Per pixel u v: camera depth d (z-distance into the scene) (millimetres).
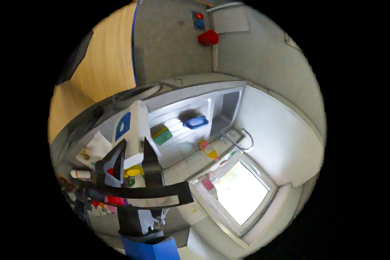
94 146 215
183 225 322
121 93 787
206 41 707
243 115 759
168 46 708
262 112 544
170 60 864
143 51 609
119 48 93
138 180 432
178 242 128
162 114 349
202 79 669
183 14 343
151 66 799
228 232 217
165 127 392
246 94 620
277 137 459
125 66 141
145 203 433
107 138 250
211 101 466
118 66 128
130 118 156
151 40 548
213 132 773
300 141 219
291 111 272
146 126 165
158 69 873
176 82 633
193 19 453
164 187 70
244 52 613
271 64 409
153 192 62
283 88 432
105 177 56
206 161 703
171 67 940
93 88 111
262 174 639
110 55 90
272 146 528
